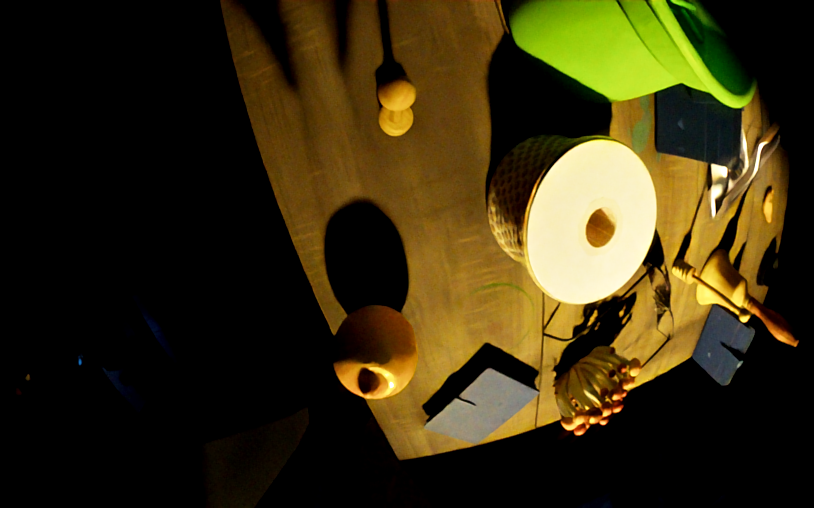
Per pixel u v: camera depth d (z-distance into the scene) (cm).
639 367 22.1
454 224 20.8
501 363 27.3
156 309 109.5
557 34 10.2
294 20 13.4
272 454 9.3
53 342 89.5
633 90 10.3
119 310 84.8
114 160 76.0
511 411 28.6
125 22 39.6
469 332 25.3
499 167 18.1
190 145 79.3
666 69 6.5
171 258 98.5
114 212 86.2
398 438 32.5
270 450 9.2
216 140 80.0
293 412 10.9
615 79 10.1
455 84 16.1
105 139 70.8
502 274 22.8
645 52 6.8
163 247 96.0
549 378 28.9
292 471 95.1
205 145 80.2
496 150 18.4
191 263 100.2
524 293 23.7
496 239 20.5
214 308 110.2
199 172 84.3
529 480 198.7
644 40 6.1
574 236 14.1
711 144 11.3
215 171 84.9
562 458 185.2
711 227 20.9
